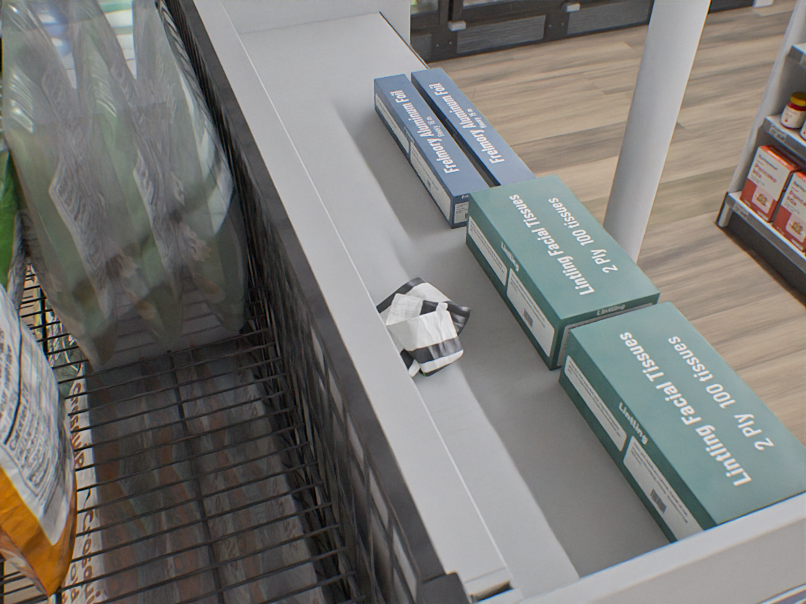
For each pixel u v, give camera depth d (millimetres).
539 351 813
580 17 3908
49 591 671
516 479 705
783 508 514
